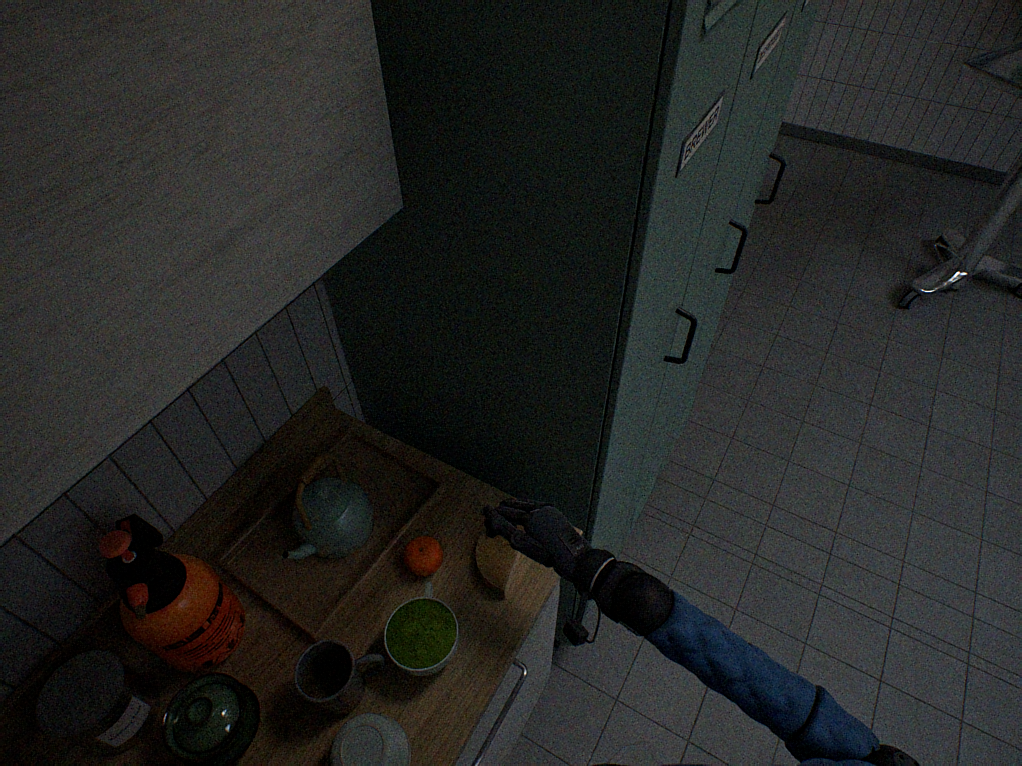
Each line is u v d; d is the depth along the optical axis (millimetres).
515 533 823
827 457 2192
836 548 1968
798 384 2414
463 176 765
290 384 1121
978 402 2341
